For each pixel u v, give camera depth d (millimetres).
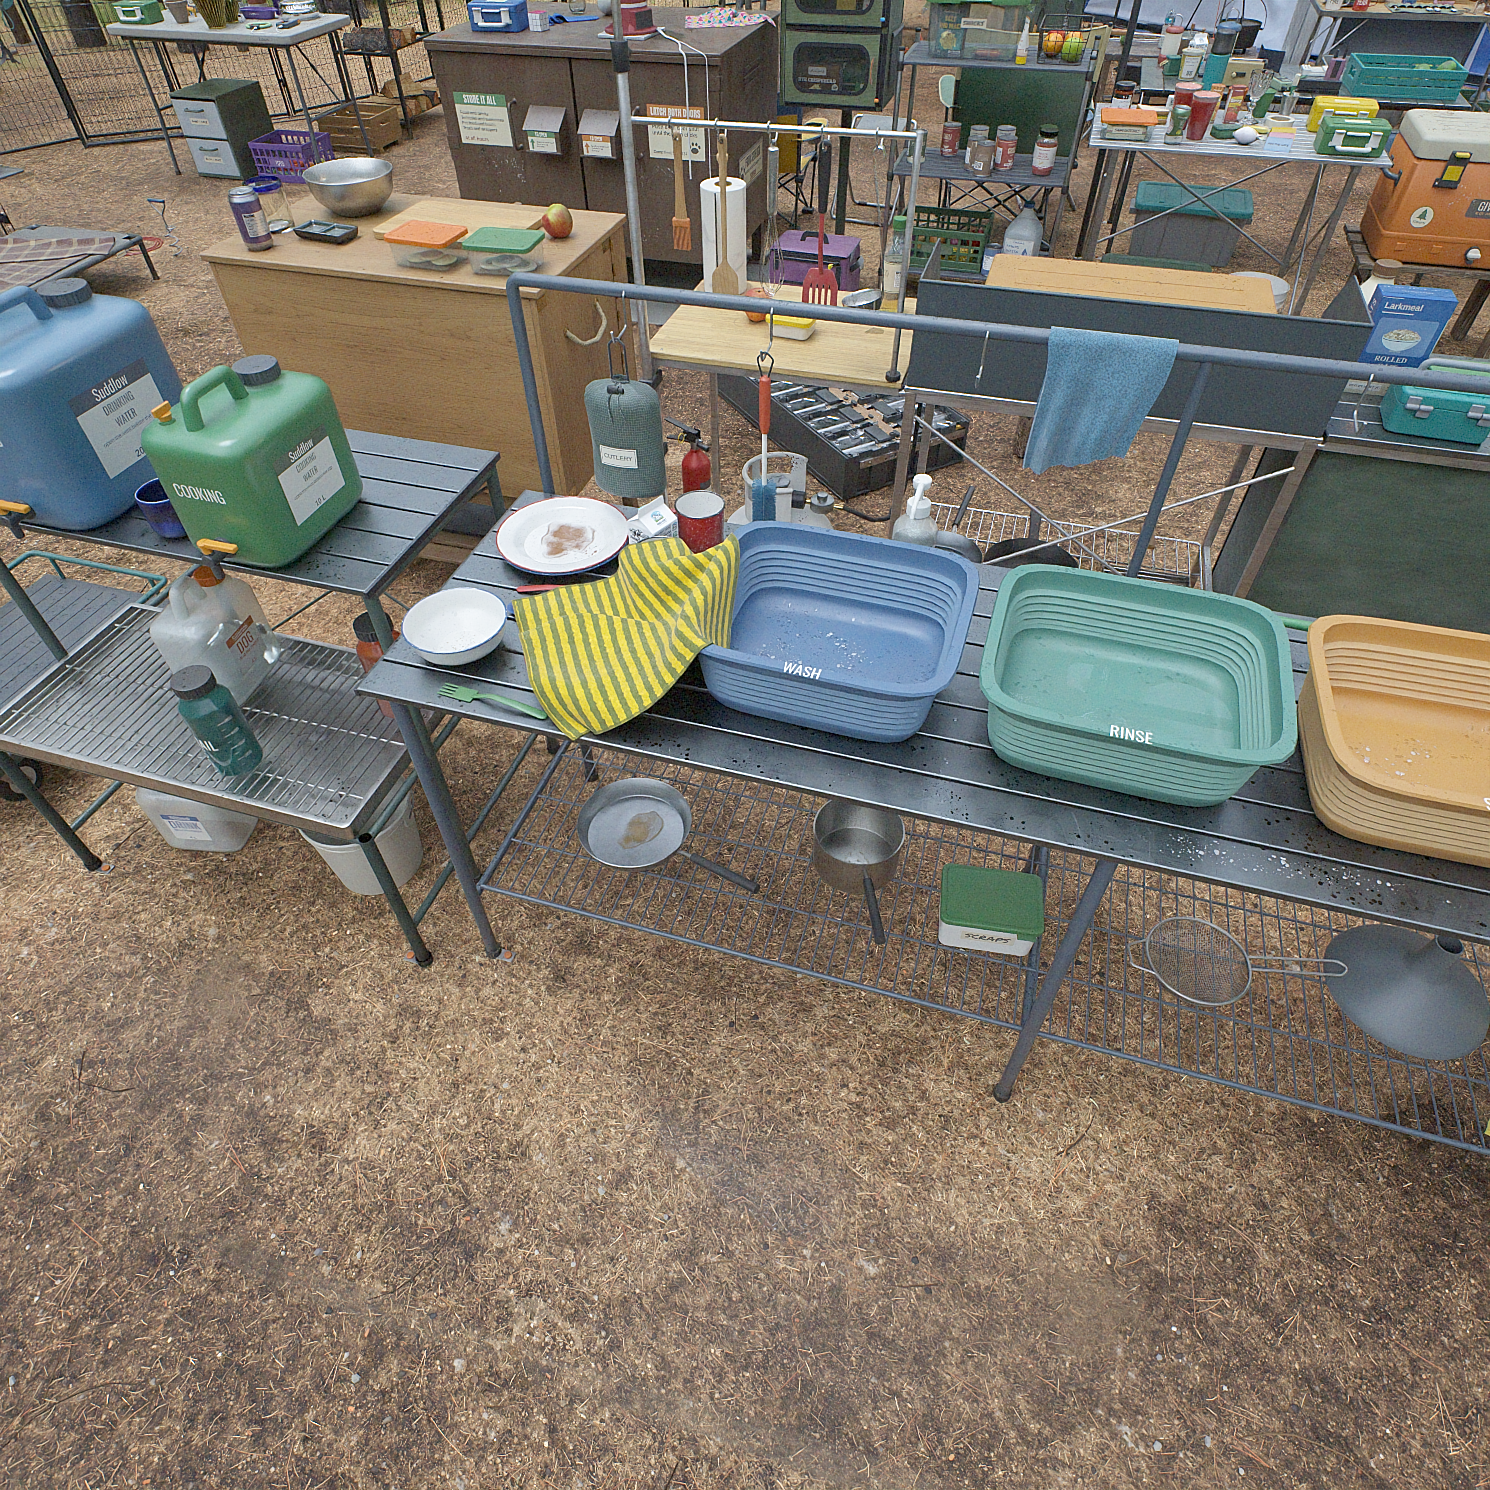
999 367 1879
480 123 3885
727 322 2195
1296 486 1870
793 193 5111
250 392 1489
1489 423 1729
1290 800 1230
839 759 1291
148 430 1417
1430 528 1888
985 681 1197
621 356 2551
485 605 1483
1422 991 1562
